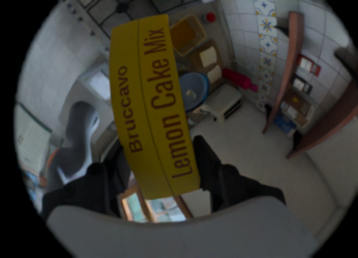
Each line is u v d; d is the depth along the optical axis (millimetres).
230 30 412
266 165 535
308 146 242
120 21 209
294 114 290
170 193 65
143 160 59
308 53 146
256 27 273
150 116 58
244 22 298
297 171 394
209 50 478
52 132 543
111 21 185
